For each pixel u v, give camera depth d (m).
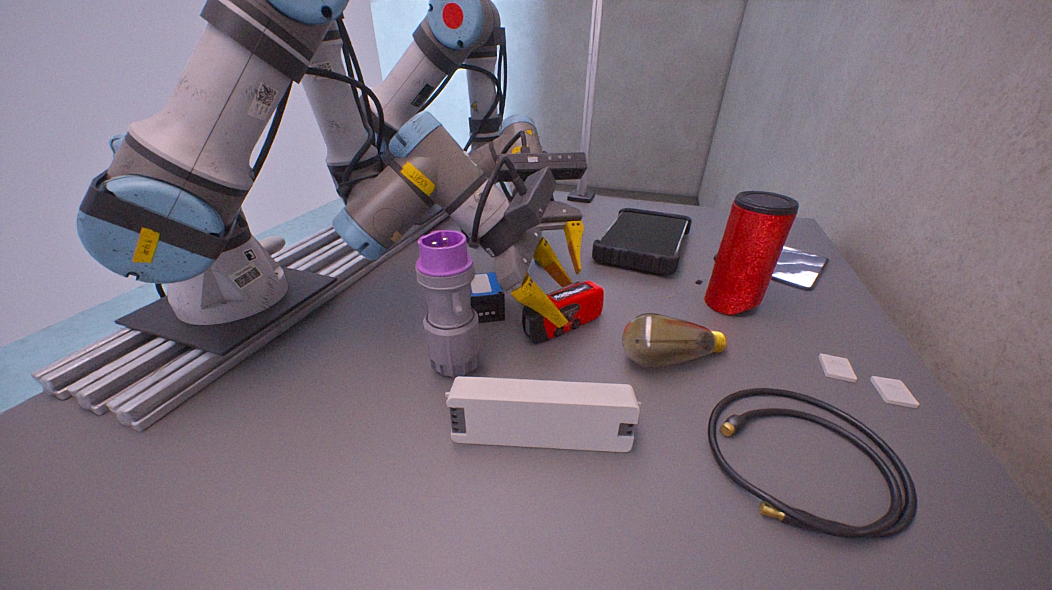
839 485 0.343
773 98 1.642
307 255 0.693
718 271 0.551
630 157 3.585
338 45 0.422
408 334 0.523
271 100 0.343
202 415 0.406
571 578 0.282
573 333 0.526
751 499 0.332
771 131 1.582
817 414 0.410
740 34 2.832
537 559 0.293
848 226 0.853
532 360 0.480
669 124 3.354
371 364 0.473
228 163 0.341
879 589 0.277
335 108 0.442
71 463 0.359
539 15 3.252
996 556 0.296
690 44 3.037
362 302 0.588
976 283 0.509
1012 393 0.438
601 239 0.704
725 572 0.286
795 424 0.399
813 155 1.114
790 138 1.337
